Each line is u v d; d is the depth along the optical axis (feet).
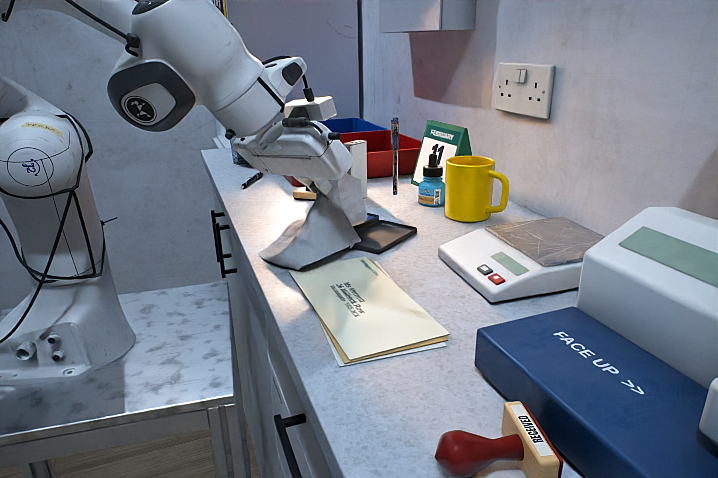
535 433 1.150
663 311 1.305
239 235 2.653
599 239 2.148
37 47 6.353
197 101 2.005
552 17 2.654
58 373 2.536
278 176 3.802
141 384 2.492
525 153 3.011
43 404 2.366
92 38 6.526
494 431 1.299
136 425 2.337
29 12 6.210
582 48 2.497
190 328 2.973
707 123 1.974
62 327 2.509
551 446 1.124
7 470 5.028
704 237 1.373
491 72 3.206
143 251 7.636
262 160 2.422
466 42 3.415
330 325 1.767
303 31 4.872
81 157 2.291
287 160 2.256
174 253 7.811
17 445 2.220
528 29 2.835
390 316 1.818
